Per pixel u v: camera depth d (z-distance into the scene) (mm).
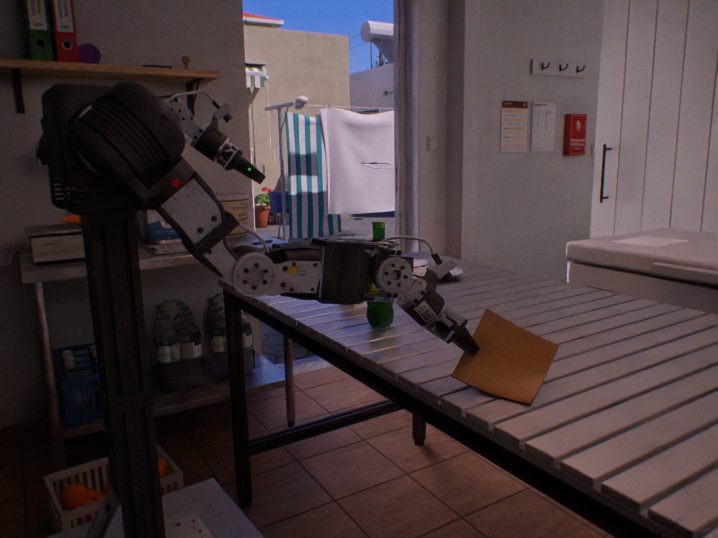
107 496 892
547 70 3611
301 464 2150
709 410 814
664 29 2109
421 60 3130
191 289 2665
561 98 3744
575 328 1200
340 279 798
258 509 1881
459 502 1898
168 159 674
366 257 822
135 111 624
